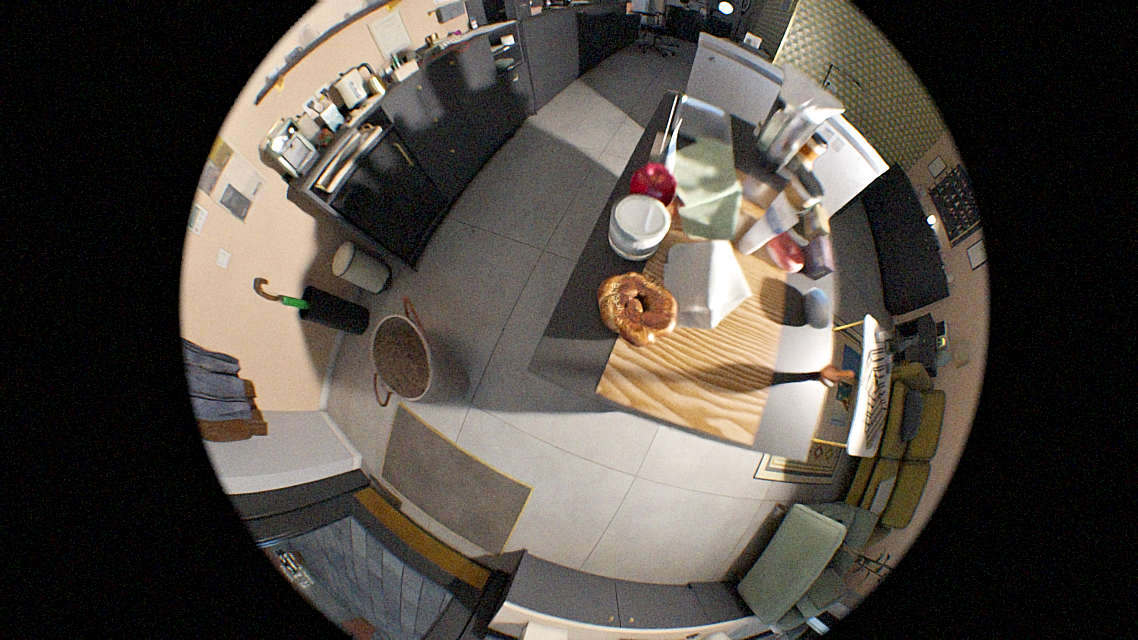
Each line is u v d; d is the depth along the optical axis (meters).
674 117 0.479
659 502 0.902
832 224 1.343
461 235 1.306
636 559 0.796
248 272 0.328
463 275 1.234
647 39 2.425
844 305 1.143
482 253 1.267
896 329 0.884
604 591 0.616
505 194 1.379
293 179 0.433
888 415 0.605
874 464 0.537
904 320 0.898
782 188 0.418
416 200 1.022
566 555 0.816
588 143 1.500
